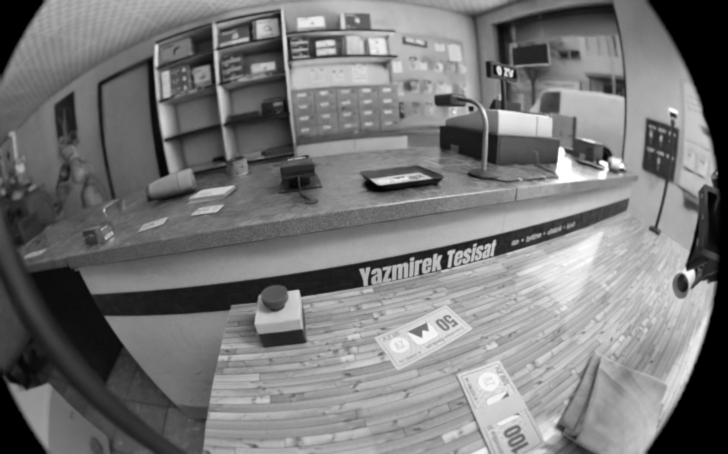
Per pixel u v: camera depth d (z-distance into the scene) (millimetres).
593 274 384
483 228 602
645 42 433
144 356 574
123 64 1624
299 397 272
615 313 271
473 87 2496
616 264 386
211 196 625
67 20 518
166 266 479
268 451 201
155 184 668
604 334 247
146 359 580
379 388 279
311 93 2044
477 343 319
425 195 519
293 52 1866
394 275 598
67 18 501
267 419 241
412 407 247
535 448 149
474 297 410
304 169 582
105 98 1704
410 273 605
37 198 1460
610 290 324
